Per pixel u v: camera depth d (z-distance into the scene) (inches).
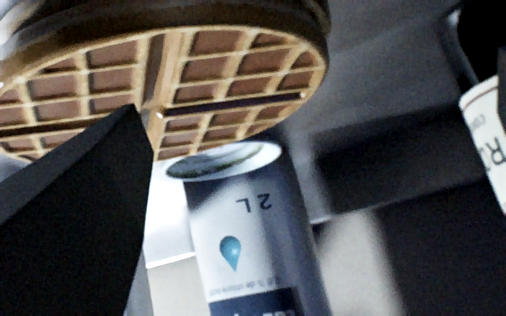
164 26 8.21
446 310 19.21
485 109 11.33
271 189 19.28
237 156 18.97
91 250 2.62
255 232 18.94
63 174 2.45
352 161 21.69
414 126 20.23
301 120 17.87
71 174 2.50
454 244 19.35
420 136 20.03
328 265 22.47
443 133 19.50
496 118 11.10
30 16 9.24
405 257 20.43
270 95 11.65
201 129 12.54
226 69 9.89
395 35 13.09
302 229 19.25
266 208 19.05
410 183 20.03
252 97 11.62
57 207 2.40
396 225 20.82
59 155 2.69
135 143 3.19
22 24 9.37
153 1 8.28
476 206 19.04
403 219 20.68
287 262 18.39
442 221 19.73
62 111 10.63
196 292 27.00
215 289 19.63
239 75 10.17
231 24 8.41
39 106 10.27
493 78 11.14
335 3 11.34
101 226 2.71
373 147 21.19
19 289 2.15
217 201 20.06
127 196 2.97
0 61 9.18
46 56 8.60
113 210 2.82
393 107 17.94
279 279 18.26
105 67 9.09
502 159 11.04
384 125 19.63
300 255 18.66
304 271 18.48
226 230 19.60
